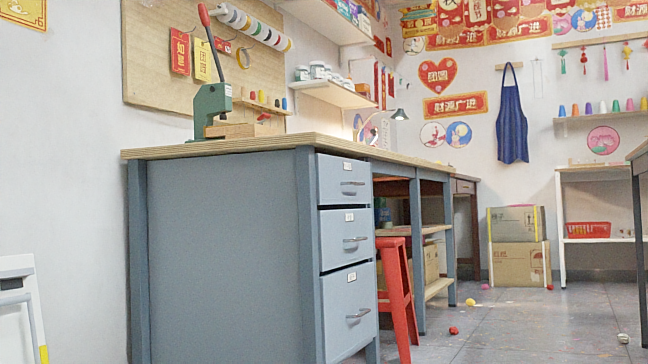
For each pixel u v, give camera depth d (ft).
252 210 5.436
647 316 7.365
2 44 4.723
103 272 5.599
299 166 5.115
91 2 5.642
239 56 7.788
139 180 5.818
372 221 6.584
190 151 5.486
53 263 5.070
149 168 5.914
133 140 6.082
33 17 5.007
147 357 5.789
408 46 15.327
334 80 10.132
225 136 5.555
